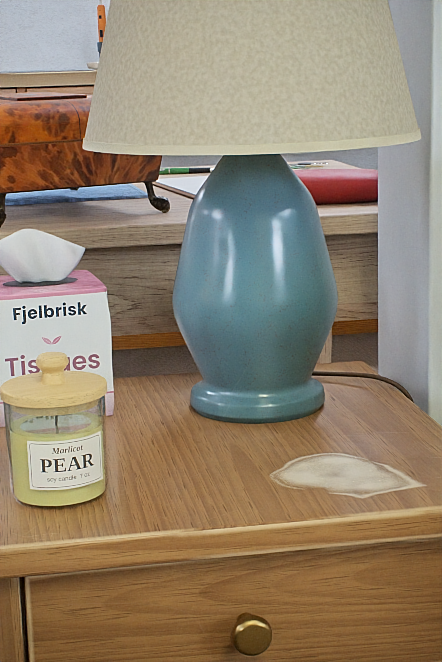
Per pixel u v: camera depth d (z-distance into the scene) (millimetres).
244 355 1143
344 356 3934
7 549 887
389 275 1378
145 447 1101
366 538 931
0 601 909
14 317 1154
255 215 1122
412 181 1278
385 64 1075
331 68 1032
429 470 1019
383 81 1068
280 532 918
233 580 938
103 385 960
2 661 919
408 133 1090
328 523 923
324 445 1091
